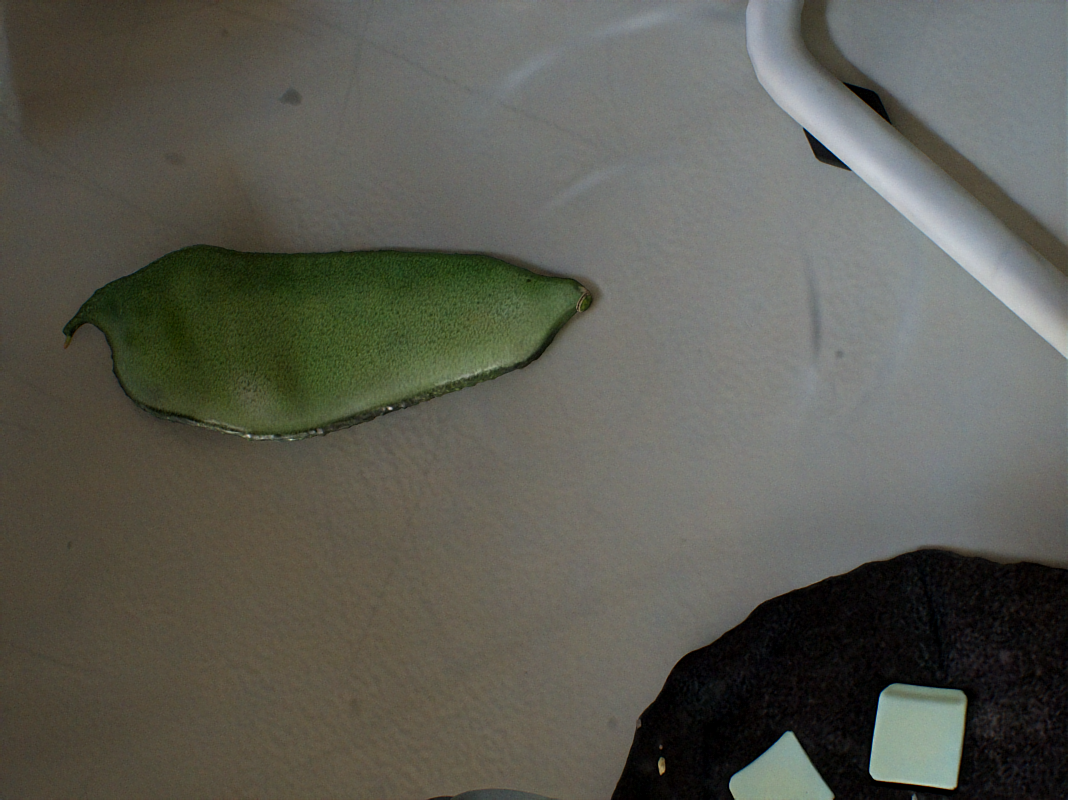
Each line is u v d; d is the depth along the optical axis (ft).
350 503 1.360
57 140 1.453
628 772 1.278
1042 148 1.266
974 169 1.275
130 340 1.398
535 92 1.360
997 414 1.253
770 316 1.299
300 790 1.345
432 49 1.384
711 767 1.258
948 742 1.216
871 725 1.231
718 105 1.325
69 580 1.408
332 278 1.365
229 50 1.425
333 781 1.339
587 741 1.297
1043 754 1.202
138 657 1.387
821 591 1.258
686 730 1.270
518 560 1.324
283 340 1.365
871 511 1.267
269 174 1.405
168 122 1.431
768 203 1.308
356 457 1.363
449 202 1.367
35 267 1.445
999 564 1.234
